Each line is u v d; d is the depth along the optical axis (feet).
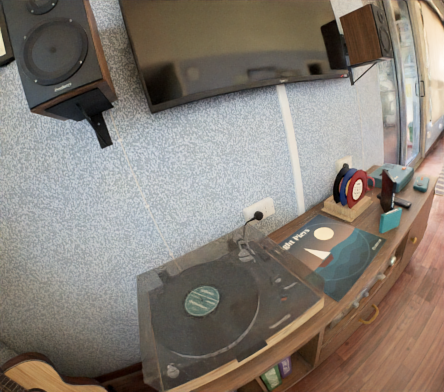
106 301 2.002
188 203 2.160
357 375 1.629
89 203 1.709
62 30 0.716
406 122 4.751
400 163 5.460
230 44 1.648
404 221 1.793
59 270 1.679
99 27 1.307
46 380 1.149
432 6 4.350
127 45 1.477
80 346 1.951
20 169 1.321
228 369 1.005
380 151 3.814
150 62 1.419
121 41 1.439
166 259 2.212
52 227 1.578
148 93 1.491
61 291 1.728
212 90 1.712
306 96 2.482
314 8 1.908
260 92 2.182
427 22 4.358
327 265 1.721
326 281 1.555
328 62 2.212
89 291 1.882
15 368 0.980
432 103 5.510
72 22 0.720
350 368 1.754
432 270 2.373
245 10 1.593
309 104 2.536
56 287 1.691
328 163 2.996
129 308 2.156
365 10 1.793
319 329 1.185
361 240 1.832
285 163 2.597
